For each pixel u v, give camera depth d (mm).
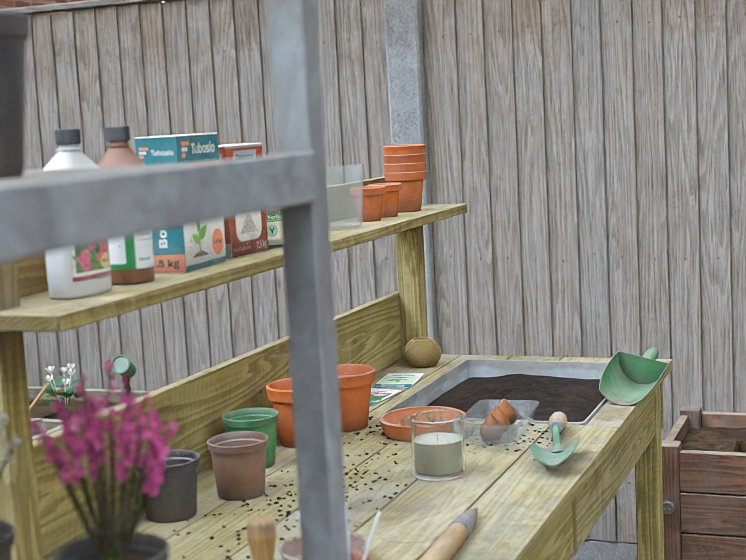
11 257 672
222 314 3969
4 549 1036
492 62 3537
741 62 3288
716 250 3378
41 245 696
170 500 1733
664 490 2893
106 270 1580
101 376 4172
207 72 3871
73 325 1434
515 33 3503
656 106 3383
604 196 3467
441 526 1666
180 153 1729
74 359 4204
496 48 3526
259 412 2045
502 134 3553
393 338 2776
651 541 2669
